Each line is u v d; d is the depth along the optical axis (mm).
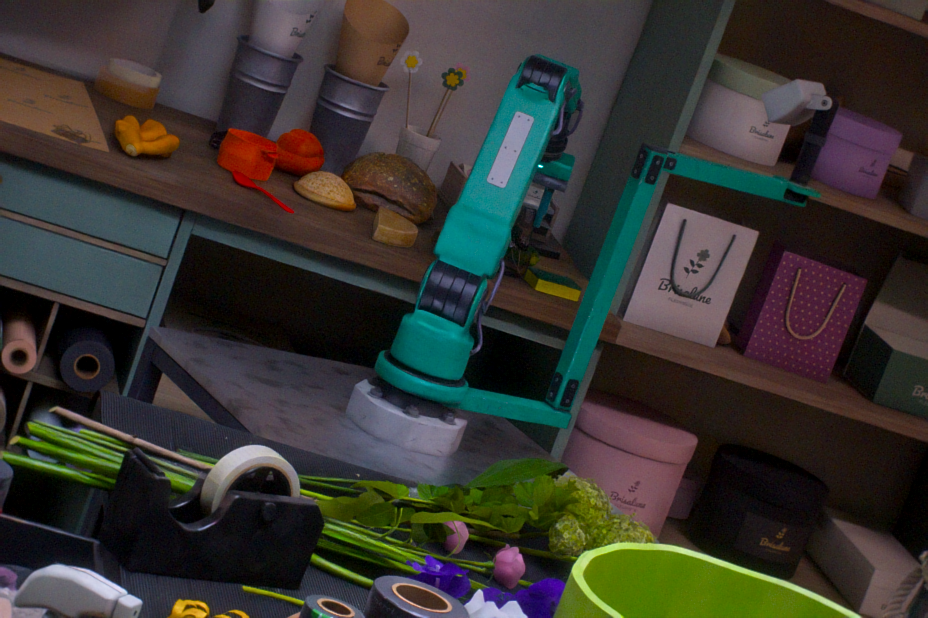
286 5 4823
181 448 3061
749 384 4769
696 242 4804
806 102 4169
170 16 4871
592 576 1763
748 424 5210
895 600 3266
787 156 4968
